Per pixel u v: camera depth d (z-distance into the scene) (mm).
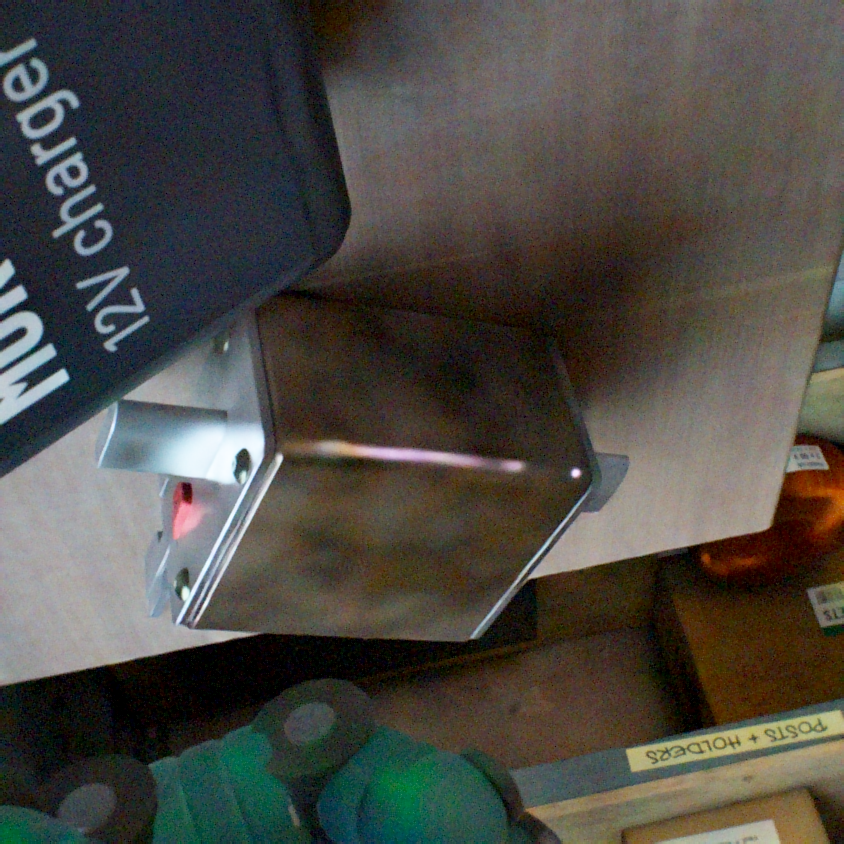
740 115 182
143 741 1750
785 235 203
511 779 144
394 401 185
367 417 181
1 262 118
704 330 217
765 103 181
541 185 185
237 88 124
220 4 117
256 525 183
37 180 115
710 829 1229
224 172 129
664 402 230
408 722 1757
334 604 202
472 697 1773
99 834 143
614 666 1787
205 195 129
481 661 1803
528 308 204
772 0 168
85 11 108
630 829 1236
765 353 224
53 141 114
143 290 131
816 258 208
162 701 1711
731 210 196
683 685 1681
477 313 203
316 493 180
